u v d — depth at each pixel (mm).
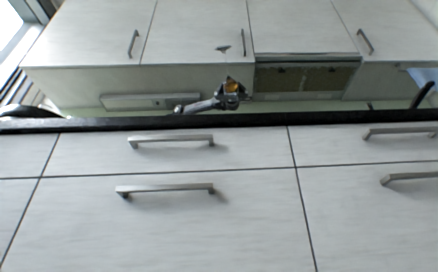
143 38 1360
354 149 622
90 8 1527
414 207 538
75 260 458
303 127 658
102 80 1310
